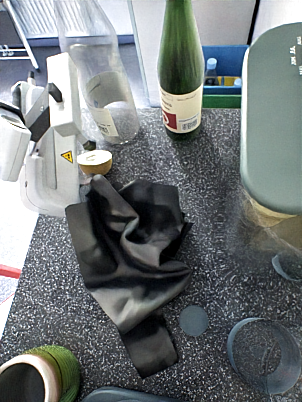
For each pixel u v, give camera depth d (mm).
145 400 321
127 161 481
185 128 441
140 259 331
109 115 421
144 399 322
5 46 2001
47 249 438
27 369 362
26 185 354
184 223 419
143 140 494
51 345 352
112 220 387
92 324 385
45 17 1708
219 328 361
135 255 335
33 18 1728
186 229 386
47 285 415
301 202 159
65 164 391
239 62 978
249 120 185
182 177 454
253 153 175
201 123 490
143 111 519
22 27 1802
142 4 1119
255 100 191
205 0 1073
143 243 355
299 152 171
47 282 417
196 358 351
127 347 351
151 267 327
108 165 450
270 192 164
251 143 178
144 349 347
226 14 1112
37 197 342
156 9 1130
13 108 317
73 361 345
